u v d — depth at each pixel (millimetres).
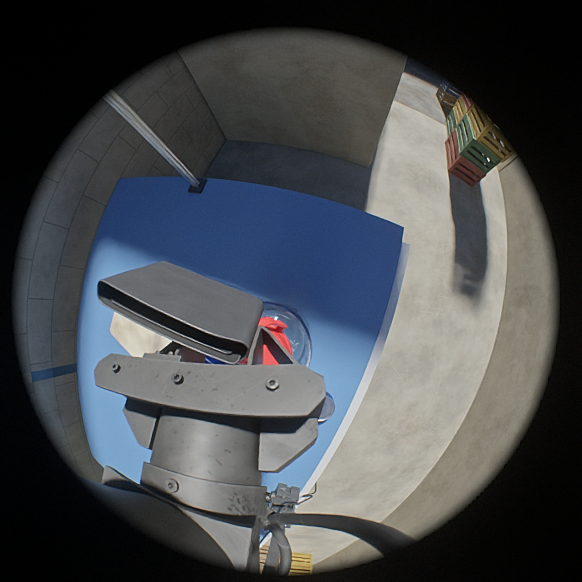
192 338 110
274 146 1538
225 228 607
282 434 82
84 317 684
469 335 1305
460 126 975
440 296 1355
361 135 1099
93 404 674
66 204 530
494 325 1264
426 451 1297
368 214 562
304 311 574
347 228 568
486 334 1276
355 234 565
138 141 776
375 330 551
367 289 557
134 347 633
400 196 1410
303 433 82
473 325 1302
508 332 1093
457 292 1334
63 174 416
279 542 53
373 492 1331
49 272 554
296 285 578
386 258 553
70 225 612
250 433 81
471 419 1163
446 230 1356
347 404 552
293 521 50
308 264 577
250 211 600
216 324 113
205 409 62
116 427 651
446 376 1321
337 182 1470
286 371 74
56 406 603
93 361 670
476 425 1058
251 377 73
